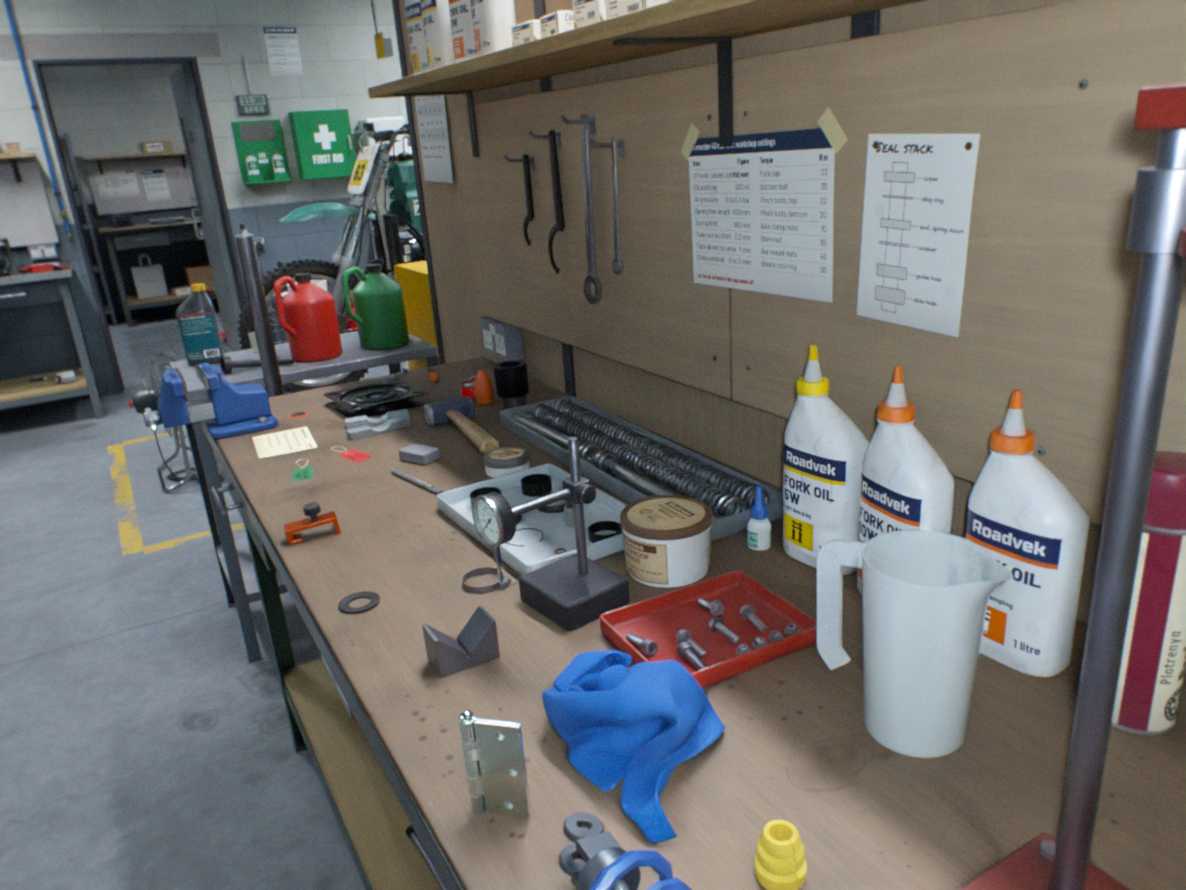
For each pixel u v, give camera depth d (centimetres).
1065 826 56.7
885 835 66.3
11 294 490.0
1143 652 72.5
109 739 230.5
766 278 120.1
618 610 96.3
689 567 103.6
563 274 172.2
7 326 546.3
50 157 534.4
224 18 561.0
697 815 69.5
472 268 212.8
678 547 102.0
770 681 85.6
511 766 69.0
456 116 200.2
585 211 154.5
